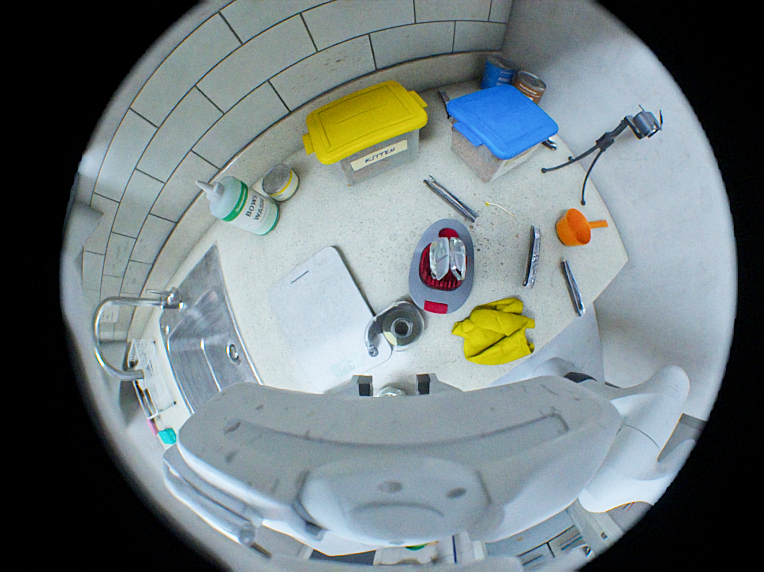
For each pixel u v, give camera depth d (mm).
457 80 380
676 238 139
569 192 343
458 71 348
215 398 69
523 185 354
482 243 352
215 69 114
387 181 377
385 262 364
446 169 370
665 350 201
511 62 275
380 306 359
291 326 351
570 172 346
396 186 375
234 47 100
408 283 358
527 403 76
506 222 351
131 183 127
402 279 359
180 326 423
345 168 314
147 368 416
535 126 241
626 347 383
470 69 346
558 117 318
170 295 342
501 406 79
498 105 249
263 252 389
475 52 290
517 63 288
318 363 342
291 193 384
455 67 332
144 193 176
